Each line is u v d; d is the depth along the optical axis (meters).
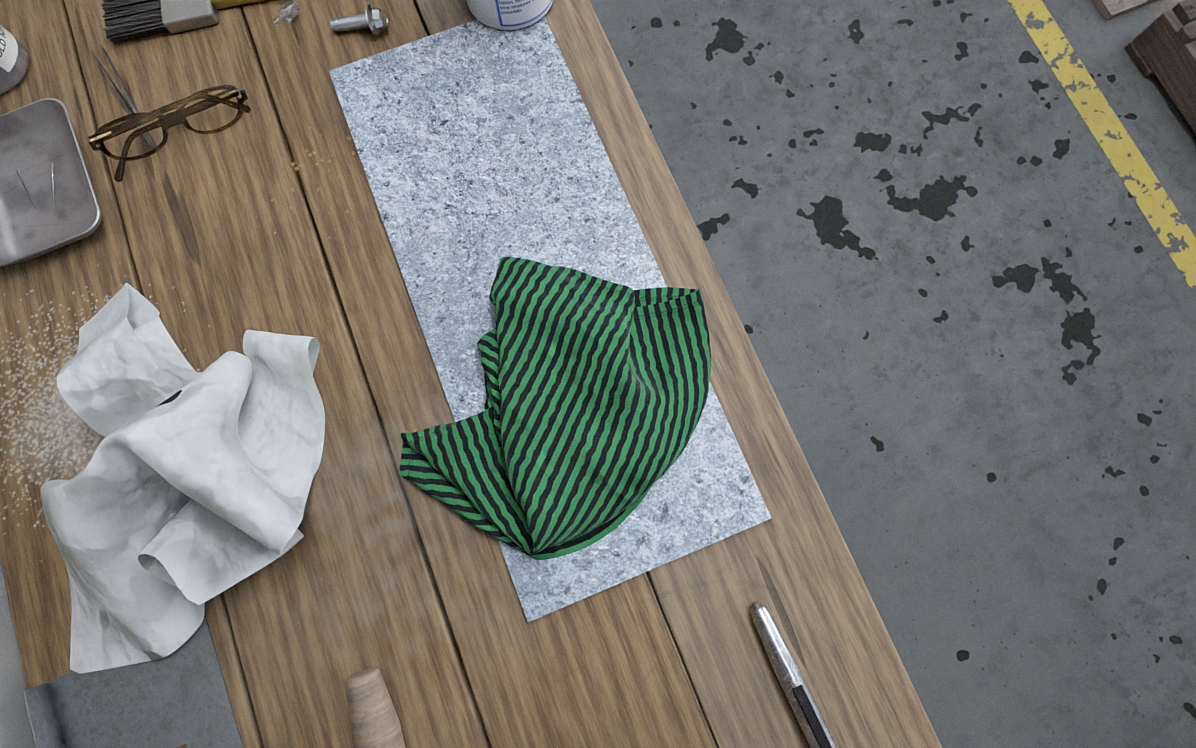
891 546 1.341
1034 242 1.484
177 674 0.471
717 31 1.606
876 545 1.342
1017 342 1.434
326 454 0.507
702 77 1.578
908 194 1.511
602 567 0.484
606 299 0.514
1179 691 1.281
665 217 0.549
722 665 0.473
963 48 1.594
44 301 0.535
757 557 0.489
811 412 1.402
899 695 0.468
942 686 1.284
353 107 0.567
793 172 1.523
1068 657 1.295
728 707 0.467
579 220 0.543
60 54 0.585
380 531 0.494
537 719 0.466
